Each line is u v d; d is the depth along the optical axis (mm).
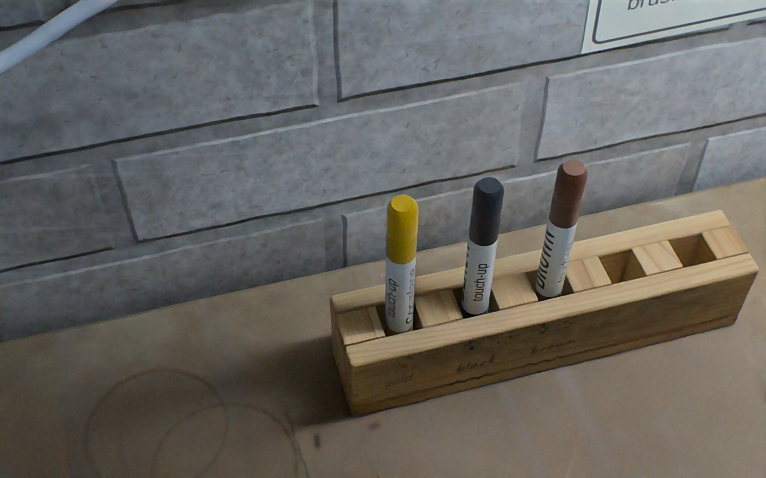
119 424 544
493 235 489
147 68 477
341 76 514
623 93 582
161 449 536
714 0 545
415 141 564
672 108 603
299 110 523
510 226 644
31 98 472
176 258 580
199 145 522
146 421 546
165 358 570
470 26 513
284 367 568
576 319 537
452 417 550
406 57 517
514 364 553
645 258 555
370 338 521
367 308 532
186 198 547
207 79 492
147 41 466
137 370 565
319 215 587
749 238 630
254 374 565
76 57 462
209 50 480
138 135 506
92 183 521
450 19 506
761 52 588
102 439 539
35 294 570
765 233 633
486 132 574
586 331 549
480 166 594
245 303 594
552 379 565
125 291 589
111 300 591
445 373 541
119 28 457
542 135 589
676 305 555
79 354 571
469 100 552
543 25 526
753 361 574
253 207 567
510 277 546
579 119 588
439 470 530
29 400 553
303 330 583
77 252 555
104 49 463
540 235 629
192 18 464
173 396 555
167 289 598
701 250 571
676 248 573
